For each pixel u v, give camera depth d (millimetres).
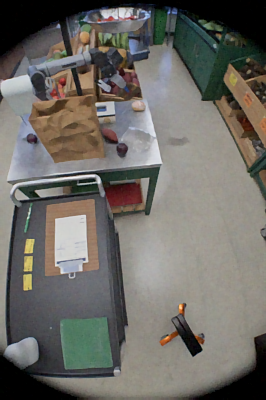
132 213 1729
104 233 781
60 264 715
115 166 939
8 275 683
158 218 1712
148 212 1648
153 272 1512
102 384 1151
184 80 2661
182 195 1817
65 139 810
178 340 1297
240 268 1526
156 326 1341
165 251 1585
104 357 577
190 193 1827
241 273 1508
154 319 1362
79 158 944
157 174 1059
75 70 889
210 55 1999
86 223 795
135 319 1361
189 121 2260
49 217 804
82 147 876
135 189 1603
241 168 1970
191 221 1704
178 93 2507
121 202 1553
